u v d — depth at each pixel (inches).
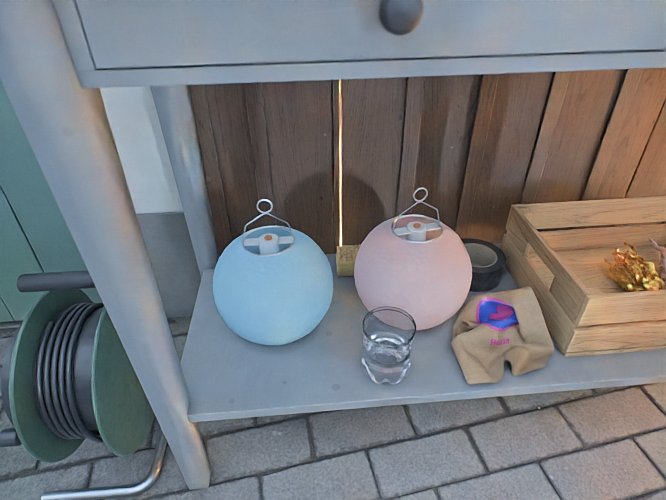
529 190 38.47
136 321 20.32
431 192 38.11
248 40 14.28
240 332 27.43
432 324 28.47
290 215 38.21
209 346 29.74
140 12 13.56
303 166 35.66
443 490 29.54
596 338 27.72
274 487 29.84
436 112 34.02
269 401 26.18
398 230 28.16
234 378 27.57
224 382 27.33
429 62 15.25
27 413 25.05
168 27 13.87
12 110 31.10
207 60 14.52
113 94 30.89
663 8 14.82
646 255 36.89
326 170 36.04
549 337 28.25
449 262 26.98
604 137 36.15
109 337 26.31
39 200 35.22
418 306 26.96
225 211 36.79
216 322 31.57
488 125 34.66
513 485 29.74
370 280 27.96
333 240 40.23
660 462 30.92
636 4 14.67
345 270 35.10
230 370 28.08
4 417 34.46
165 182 35.07
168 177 34.84
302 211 38.09
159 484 30.10
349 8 14.00
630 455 31.33
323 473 30.58
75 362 25.93
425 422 33.65
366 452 31.91
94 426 27.23
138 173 34.43
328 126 33.92
